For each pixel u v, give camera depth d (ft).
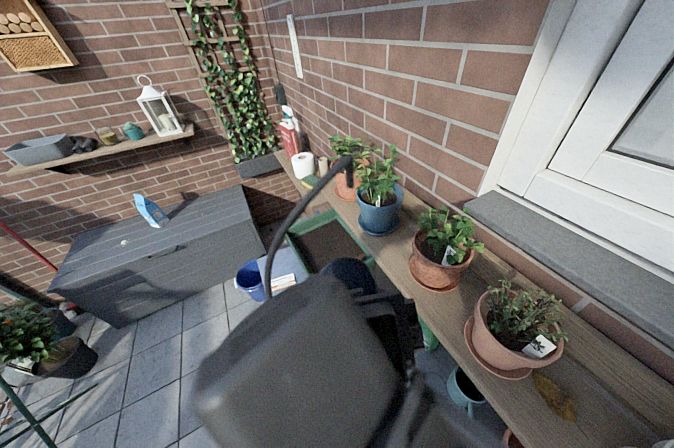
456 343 1.361
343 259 0.828
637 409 1.087
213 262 5.553
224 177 6.205
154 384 4.447
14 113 3.916
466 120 1.414
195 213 5.596
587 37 0.967
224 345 0.272
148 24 4.088
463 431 0.228
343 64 2.443
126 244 4.922
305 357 0.230
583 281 1.042
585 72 1.008
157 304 5.458
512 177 1.448
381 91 2.041
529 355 1.063
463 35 1.252
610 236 1.127
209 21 4.338
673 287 0.981
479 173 1.463
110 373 4.644
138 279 4.873
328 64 2.740
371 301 0.618
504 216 1.376
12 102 3.843
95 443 3.855
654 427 1.045
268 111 5.827
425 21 1.424
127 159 4.992
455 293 1.600
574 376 1.205
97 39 3.908
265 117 5.810
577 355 1.251
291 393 0.218
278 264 3.017
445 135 1.593
